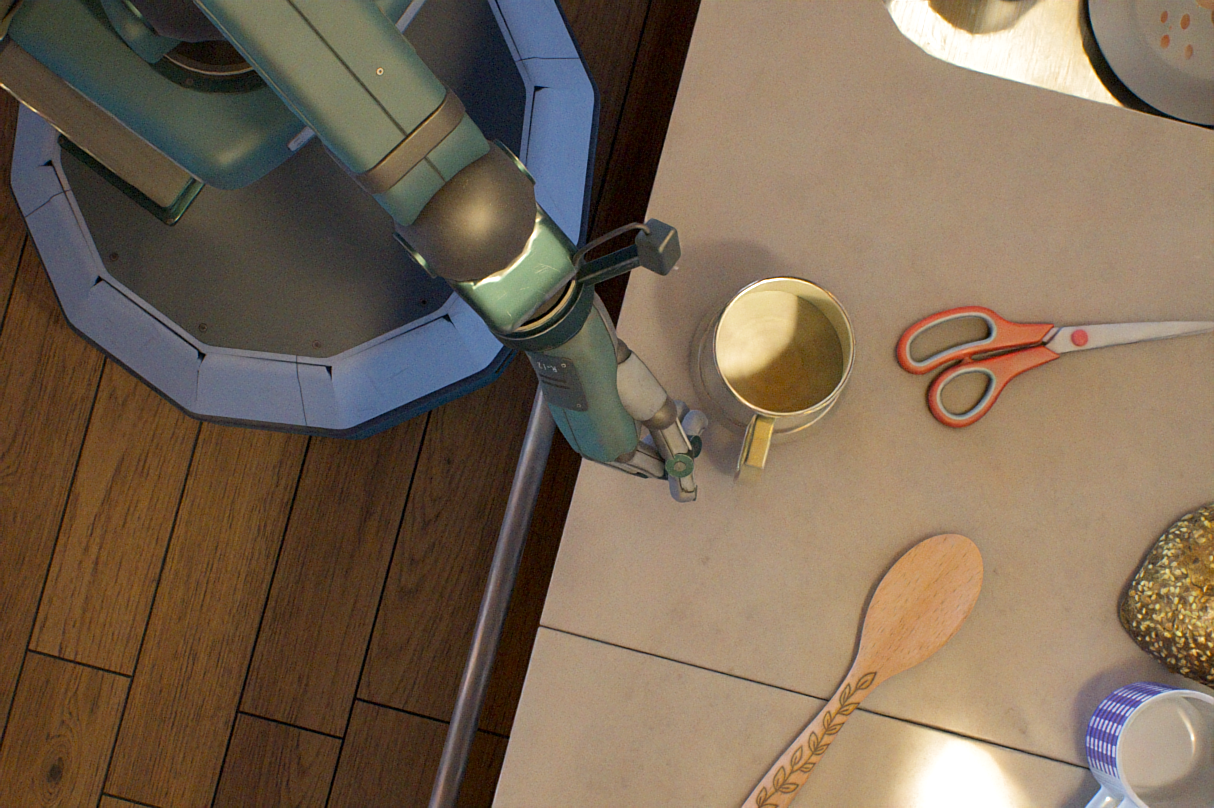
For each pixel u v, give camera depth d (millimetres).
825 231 1556
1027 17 1811
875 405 1549
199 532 2415
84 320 2222
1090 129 1558
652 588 1543
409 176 1184
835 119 1561
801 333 1551
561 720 1539
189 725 2403
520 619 2406
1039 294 1552
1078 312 1551
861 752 1536
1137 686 1510
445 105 1175
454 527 2412
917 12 1812
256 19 1113
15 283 2432
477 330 2200
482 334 2206
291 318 2169
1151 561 1522
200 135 1494
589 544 1545
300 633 2407
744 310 1552
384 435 2418
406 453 2417
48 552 2415
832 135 1560
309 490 2416
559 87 2205
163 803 2399
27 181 2219
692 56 1564
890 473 1546
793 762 1521
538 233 1260
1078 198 1556
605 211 2430
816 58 1563
